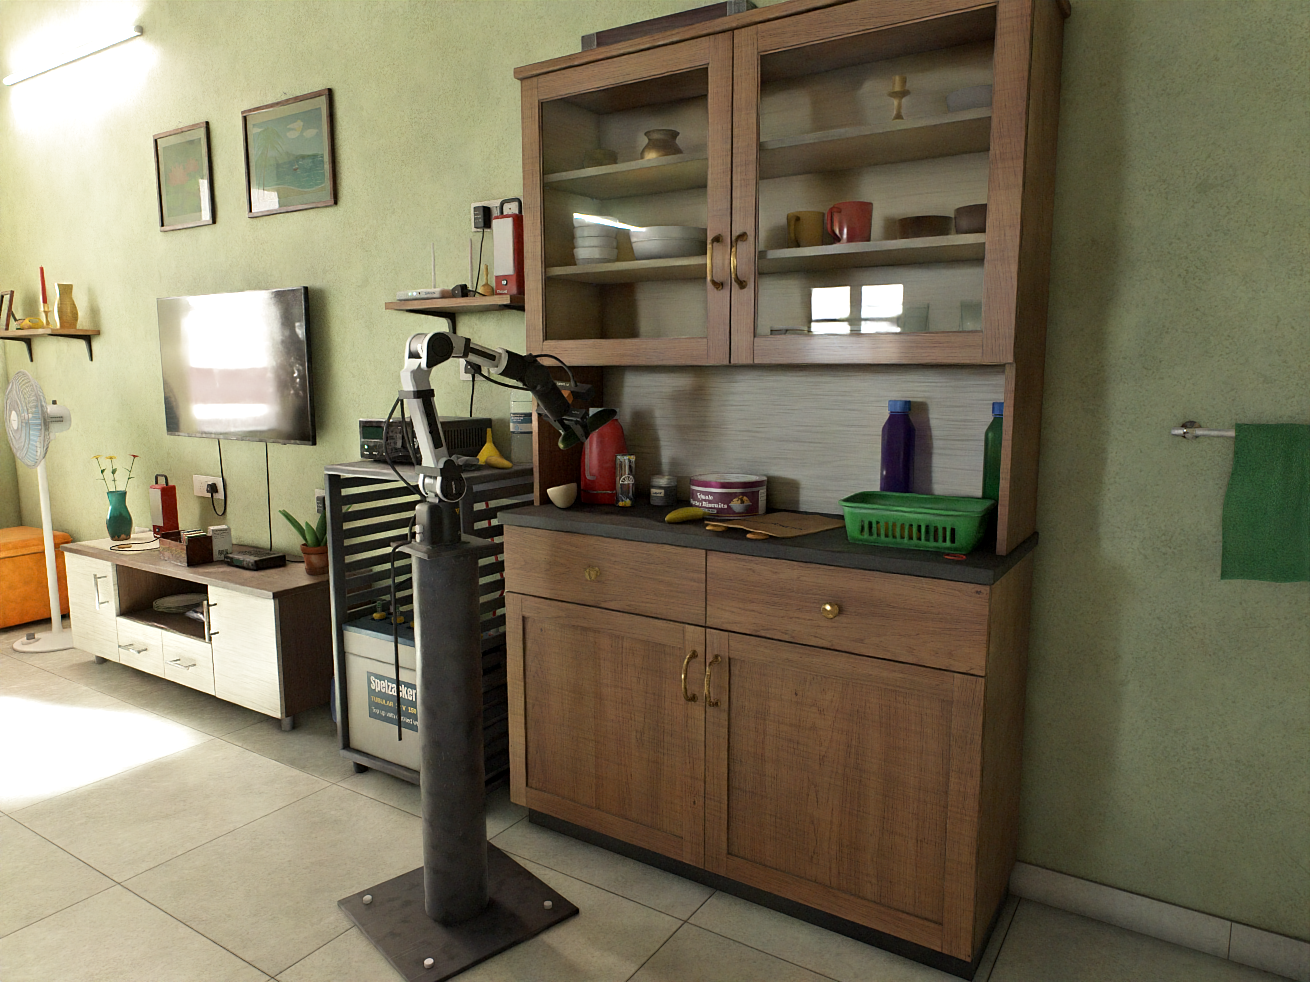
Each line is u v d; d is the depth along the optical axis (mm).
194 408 3528
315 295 3148
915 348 1701
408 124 2804
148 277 3727
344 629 2590
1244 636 1734
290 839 2276
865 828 1773
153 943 1865
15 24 4094
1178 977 1756
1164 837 1853
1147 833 1870
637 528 1970
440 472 1793
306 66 3035
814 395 2147
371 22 2841
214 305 3373
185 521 3788
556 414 2026
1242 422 1696
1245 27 1624
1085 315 1821
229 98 3287
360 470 2442
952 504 1848
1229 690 1758
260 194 3241
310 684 2958
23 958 1818
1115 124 1753
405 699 2479
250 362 3290
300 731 2954
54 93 3974
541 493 2297
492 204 2641
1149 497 1796
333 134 2995
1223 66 1648
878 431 2071
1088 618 1884
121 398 3961
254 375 3285
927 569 1624
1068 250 1825
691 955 1824
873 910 1776
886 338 1729
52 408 3806
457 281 2767
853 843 1791
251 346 3275
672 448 2386
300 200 3122
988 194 1602
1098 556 1860
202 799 2488
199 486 3681
